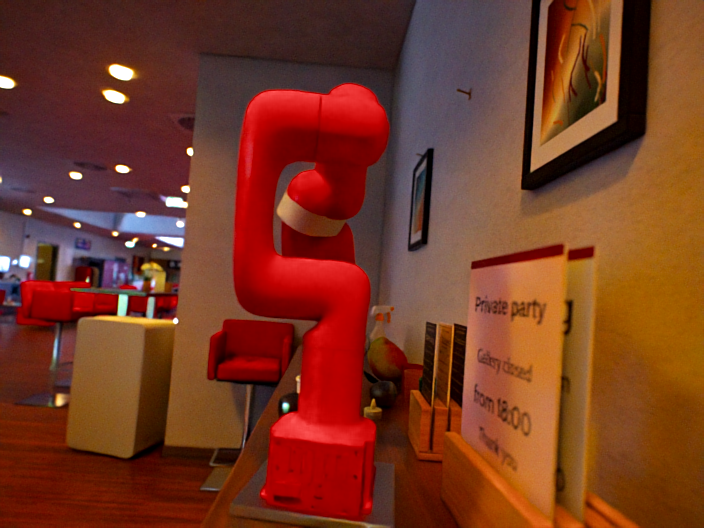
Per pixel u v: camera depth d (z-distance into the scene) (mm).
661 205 472
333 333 526
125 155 5623
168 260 21349
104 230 14627
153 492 2385
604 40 573
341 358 525
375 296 2983
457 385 752
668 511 433
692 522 405
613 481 515
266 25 2636
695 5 447
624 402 507
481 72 1126
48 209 11052
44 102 4081
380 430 833
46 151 5710
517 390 418
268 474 512
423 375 796
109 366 2858
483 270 525
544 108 728
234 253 523
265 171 499
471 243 1101
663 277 462
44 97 3965
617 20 549
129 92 3725
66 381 4679
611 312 542
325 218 648
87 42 2980
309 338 540
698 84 435
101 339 2884
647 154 500
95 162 6035
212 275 2955
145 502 2271
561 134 666
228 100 3003
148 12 2596
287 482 483
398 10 2408
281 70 3022
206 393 2925
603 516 368
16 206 10720
